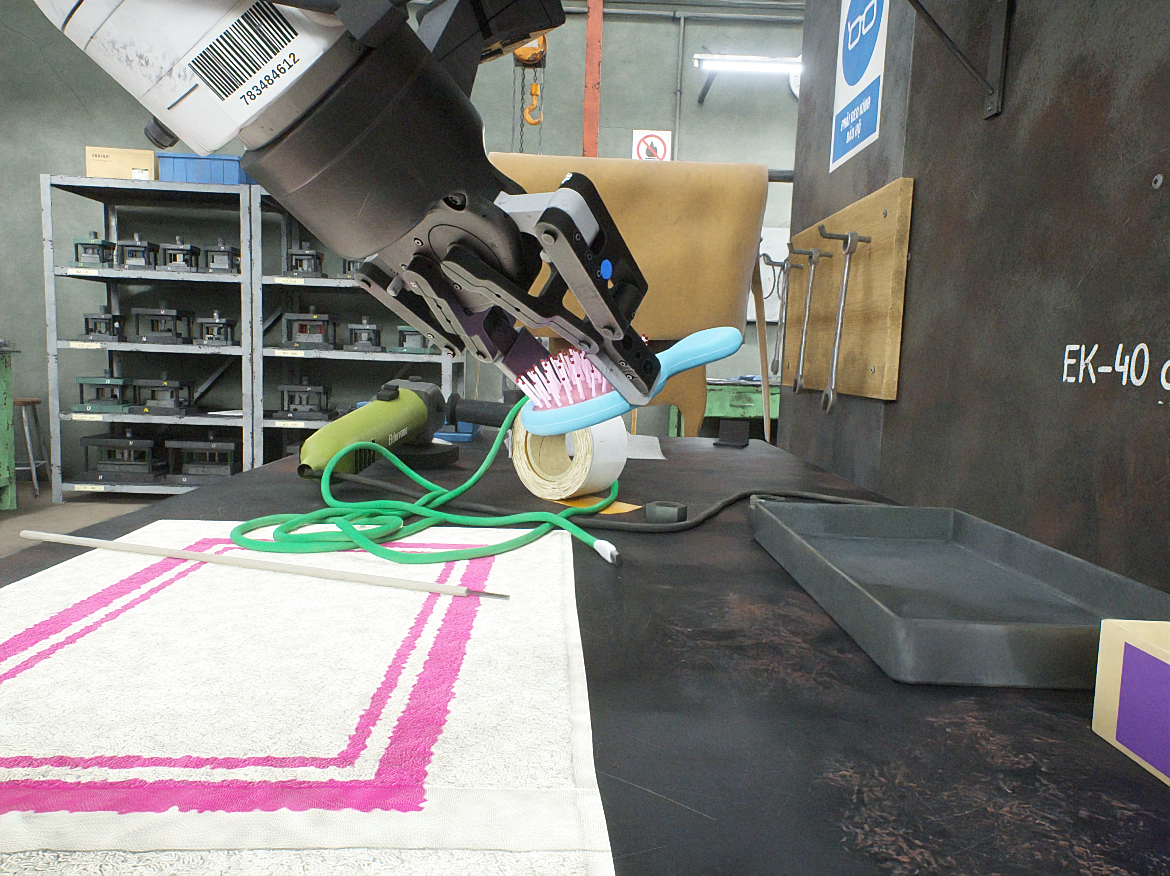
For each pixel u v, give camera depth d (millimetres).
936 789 264
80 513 4236
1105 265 589
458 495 703
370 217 262
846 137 1170
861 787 263
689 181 1483
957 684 349
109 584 438
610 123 4965
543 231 261
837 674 358
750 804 251
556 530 608
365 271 346
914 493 896
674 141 4948
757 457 1155
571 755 268
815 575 461
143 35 218
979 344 764
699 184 1485
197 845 215
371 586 449
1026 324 687
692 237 1482
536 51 3541
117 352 4984
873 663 373
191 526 580
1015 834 241
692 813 244
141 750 263
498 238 278
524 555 530
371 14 221
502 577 475
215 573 465
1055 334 646
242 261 4359
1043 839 240
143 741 269
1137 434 550
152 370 5072
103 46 224
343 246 276
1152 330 540
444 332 363
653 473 957
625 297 295
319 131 243
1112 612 440
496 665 342
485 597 431
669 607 444
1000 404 723
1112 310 580
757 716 312
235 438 4729
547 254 272
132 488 4480
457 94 272
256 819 227
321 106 240
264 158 251
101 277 4838
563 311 304
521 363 368
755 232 1499
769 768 273
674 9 4904
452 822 228
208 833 220
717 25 4917
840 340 1014
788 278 1463
